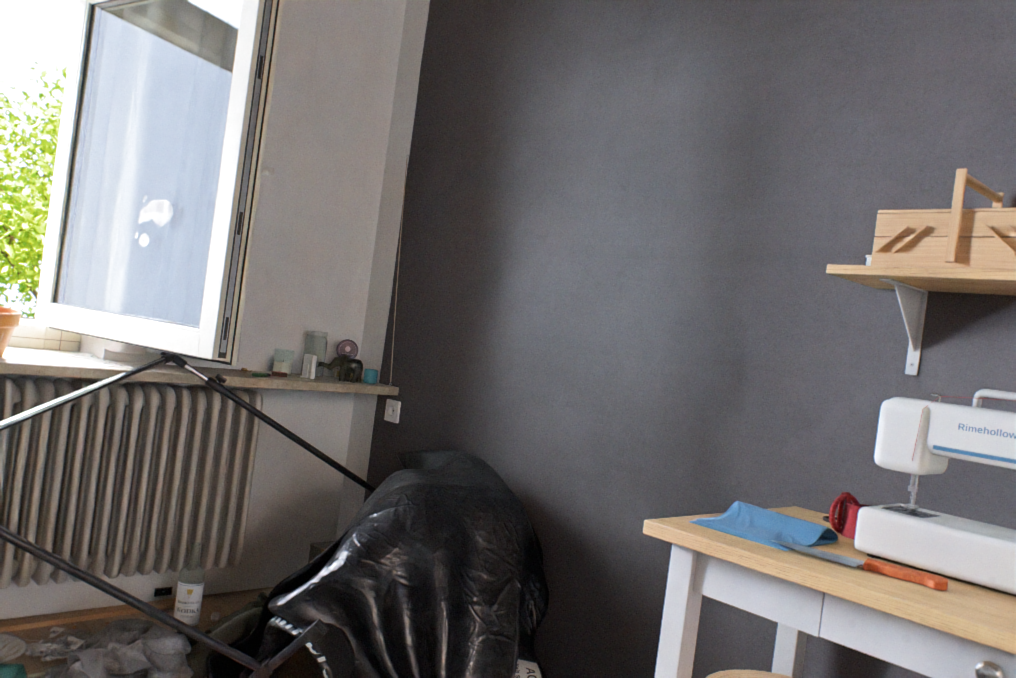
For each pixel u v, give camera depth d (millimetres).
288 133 3032
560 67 2667
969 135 1772
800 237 2026
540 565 2370
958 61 1802
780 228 2066
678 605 1536
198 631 1958
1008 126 1720
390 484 2344
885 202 1886
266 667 2016
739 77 2190
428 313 3035
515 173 2772
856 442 1883
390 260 3235
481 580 2170
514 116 2802
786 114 2083
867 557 1483
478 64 2962
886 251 1654
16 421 1976
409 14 3296
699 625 2125
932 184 1817
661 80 2373
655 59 2395
